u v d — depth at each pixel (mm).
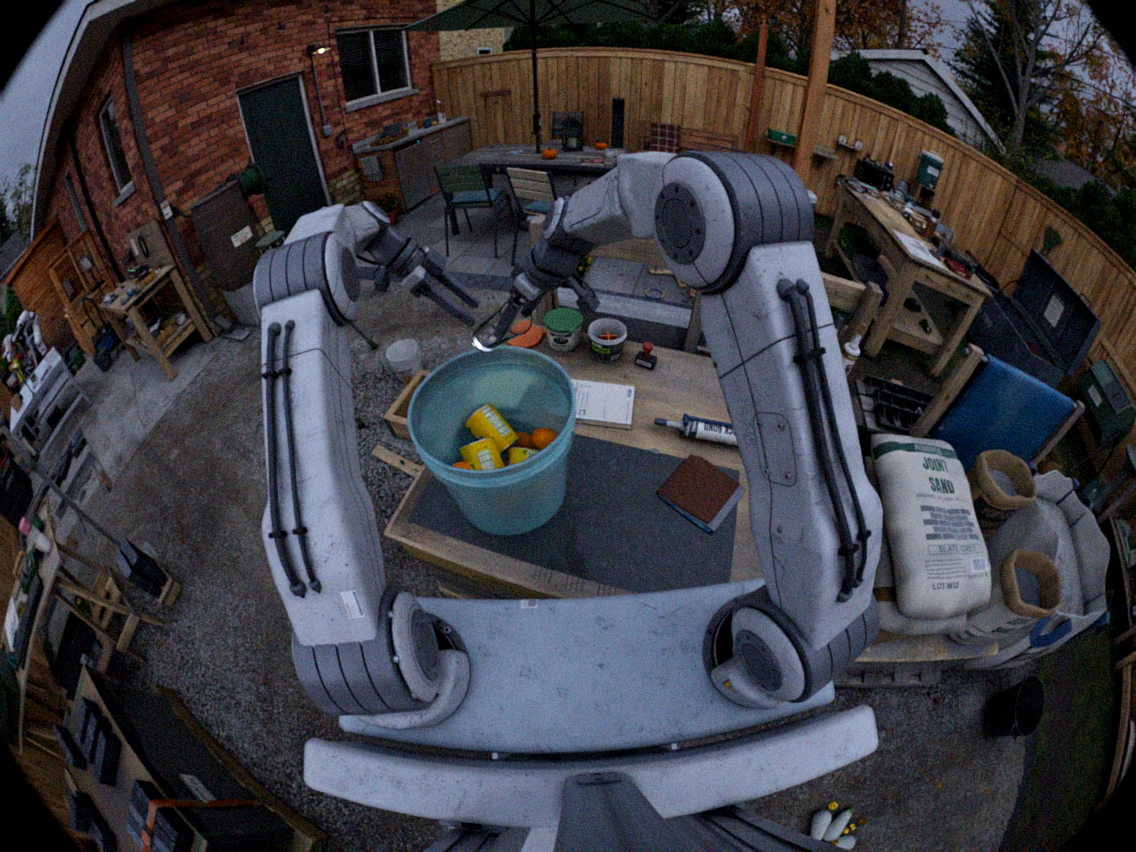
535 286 561
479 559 804
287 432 248
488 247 3438
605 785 190
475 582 954
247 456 1896
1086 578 631
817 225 4171
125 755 328
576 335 1204
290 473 240
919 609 658
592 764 272
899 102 3357
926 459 904
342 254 300
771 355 213
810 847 99
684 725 309
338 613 231
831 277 1017
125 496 1611
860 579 215
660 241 251
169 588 1207
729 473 937
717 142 4184
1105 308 1351
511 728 311
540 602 402
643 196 276
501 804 209
